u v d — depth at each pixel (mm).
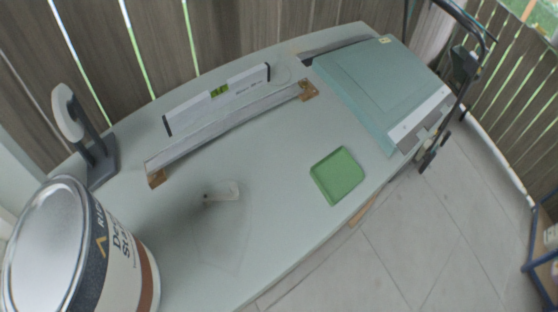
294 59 629
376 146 485
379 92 504
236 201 406
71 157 436
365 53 590
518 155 1403
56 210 176
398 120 463
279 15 615
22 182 238
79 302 148
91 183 387
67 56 316
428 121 471
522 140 1327
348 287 1084
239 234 377
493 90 1492
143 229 368
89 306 162
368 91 502
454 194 1378
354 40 716
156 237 363
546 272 908
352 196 421
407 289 1068
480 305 977
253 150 462
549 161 1096
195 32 496
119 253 223
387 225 1255
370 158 467
